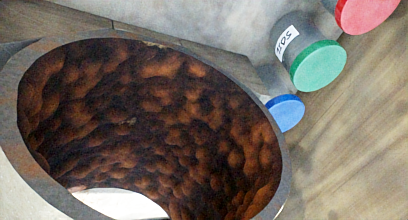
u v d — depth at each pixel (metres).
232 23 0.461
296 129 0.628
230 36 0.477
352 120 0.523
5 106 0.234
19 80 0.256
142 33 0.406
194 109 0.456
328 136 0.560
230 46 0.491
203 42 0.468
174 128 0.492
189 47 0.441
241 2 0.441
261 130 0.392
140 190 0.592
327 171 0.556
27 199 0.206
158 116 0.476
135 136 0.504
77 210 0.204
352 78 0.530
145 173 0.566
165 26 0.427
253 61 0.533
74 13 0.366
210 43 0.473
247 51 0.511
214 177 0.477
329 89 0.568
